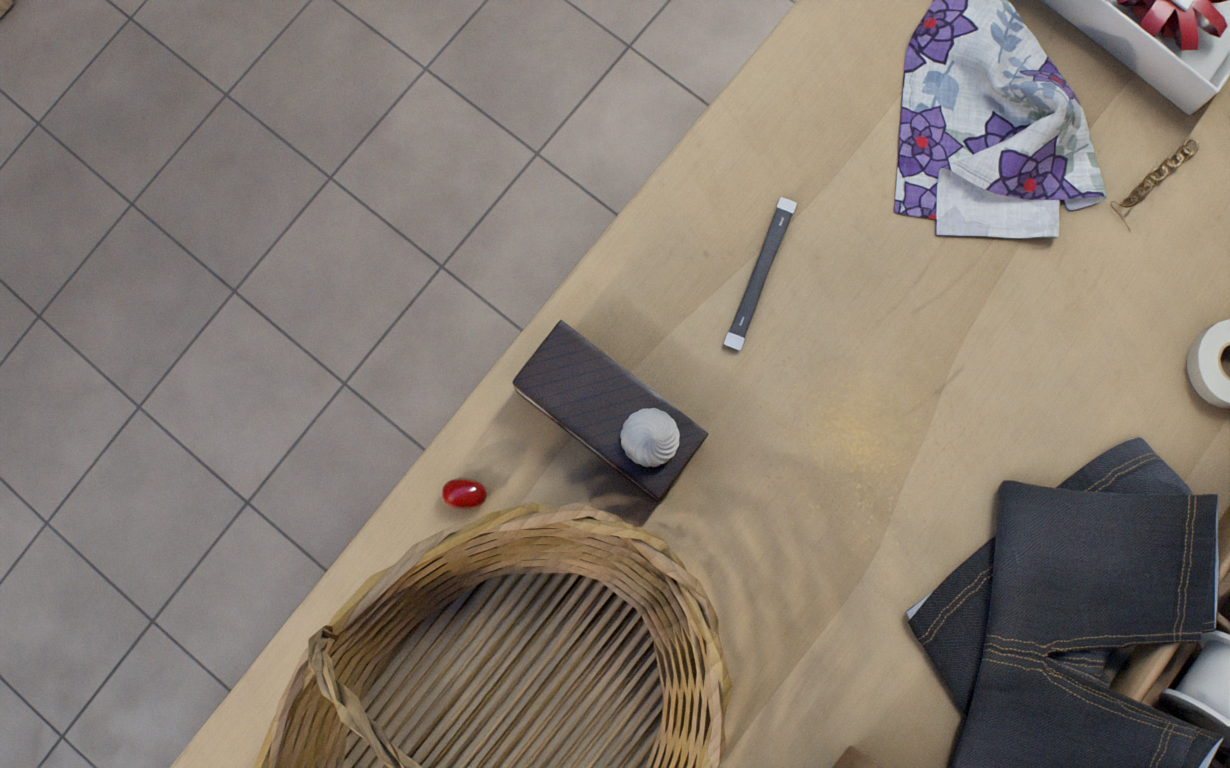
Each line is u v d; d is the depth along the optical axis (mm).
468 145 1722
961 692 819
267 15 1755
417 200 1709
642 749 820
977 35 878
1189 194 880
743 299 862
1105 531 818
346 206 1708
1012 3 904
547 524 750
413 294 1688
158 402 1666
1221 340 843
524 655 830
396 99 1733
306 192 1712
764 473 849
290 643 831
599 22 1750
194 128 1728
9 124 1731
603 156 1718
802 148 885
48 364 1675
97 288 1691
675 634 781
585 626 833
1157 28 871
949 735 820
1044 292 868
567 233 1701
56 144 1726
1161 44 846
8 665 1609
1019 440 852
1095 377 859
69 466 1652
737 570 838
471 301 1687
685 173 882
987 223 873
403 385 1669
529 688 826
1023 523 819
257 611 1622
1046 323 865
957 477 848
